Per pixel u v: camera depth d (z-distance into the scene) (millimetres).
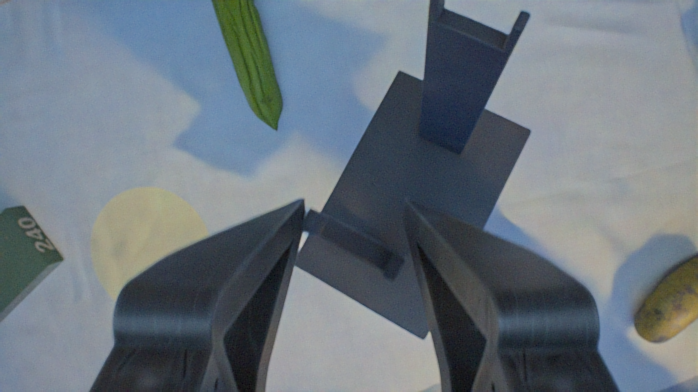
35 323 417
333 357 395
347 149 377
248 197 387
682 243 362
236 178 387
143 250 400
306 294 391
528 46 357
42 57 391
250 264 89
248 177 386
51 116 395
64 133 396
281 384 401
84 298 409
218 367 74
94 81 389
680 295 336
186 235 395
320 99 375
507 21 357
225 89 380
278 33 372
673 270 364
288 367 399
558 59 356
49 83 393
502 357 69
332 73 372
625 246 366
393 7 363
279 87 377
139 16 380
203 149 387
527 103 362
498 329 69
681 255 362
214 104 382
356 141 376
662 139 355
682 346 369
